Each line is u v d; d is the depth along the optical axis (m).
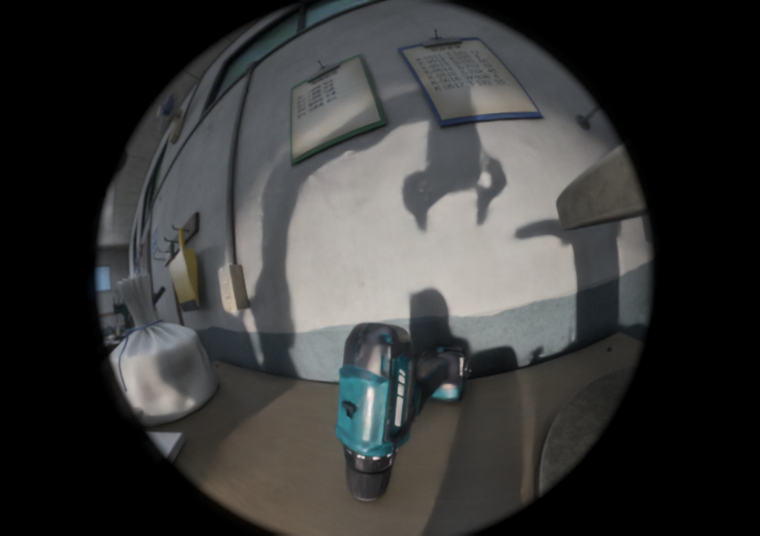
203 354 0.327
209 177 0.496
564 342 0.221
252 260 0.415
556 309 0.228
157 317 0.934
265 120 0.394
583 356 0.180
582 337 0.207
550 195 0.219
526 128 0.216
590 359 0.164
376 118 0.290
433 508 0.077
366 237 0.322
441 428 0.183
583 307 0.207
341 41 0.306
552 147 0.203
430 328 0.298
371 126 0.295
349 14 0.286
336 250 0.340
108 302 2.055
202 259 0.516
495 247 0.259
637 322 0.145
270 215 0.388
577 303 0.212
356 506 0.090
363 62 0.288
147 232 0.945
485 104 0.226
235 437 0.175
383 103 0.293
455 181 0.270
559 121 0.185
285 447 0.173
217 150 0.482
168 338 0.235
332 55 0.318
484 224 0.262
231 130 0.454
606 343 0.166
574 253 0.211
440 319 0.293
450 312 0.287
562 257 0.221
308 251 0.359
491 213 0.257
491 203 0.256
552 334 0.230
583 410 0.089
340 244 0.337
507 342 0.259
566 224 0.071
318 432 0.208
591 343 0.198
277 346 0.408
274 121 0.382
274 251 0.388
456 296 0.283
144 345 0.178
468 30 0.198
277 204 0.380
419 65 0.251
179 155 0.679
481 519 0.051
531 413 0.146
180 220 0.607
